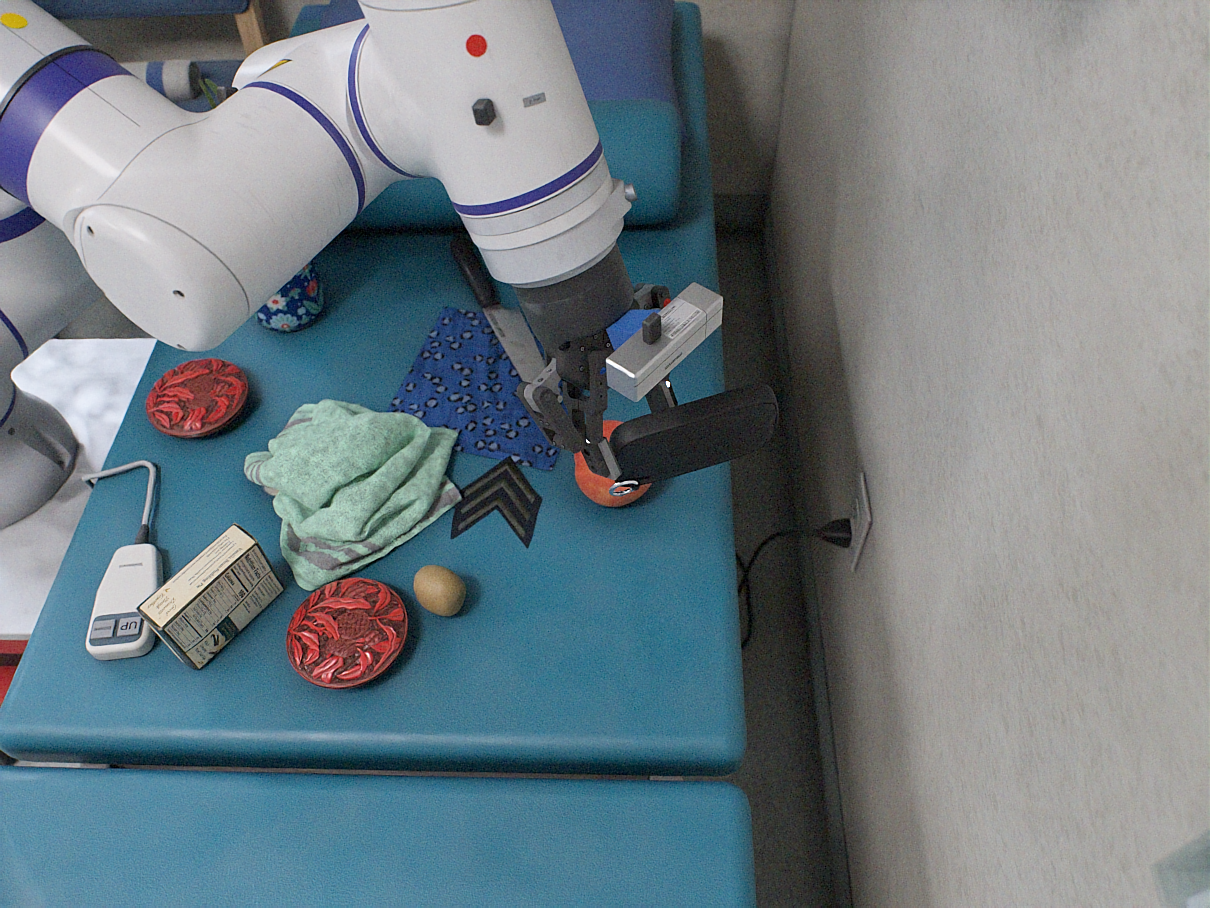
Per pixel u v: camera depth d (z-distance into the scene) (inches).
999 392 27.93
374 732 32.92
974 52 30.10
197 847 30.67
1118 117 20.88
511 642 34.81
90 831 31.05
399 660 34.48
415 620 35.45
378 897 29.64
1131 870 20.11
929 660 34.58
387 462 37.44
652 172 44.41
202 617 32.99
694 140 52.98
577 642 34.74
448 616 35.51
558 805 31.22
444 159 21.96
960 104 31.45
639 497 38.54
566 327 24.60
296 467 36.64
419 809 31.25
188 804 31.52
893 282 39.91
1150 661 19.46
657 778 34.71
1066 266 23.49
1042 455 24.88
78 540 38.03
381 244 48.34
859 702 45.68
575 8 54.30
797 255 65.00
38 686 34.20
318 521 36.12
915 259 36.67
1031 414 25.60
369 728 32.97
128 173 20.15
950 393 32.41
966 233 30.85
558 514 38.14
